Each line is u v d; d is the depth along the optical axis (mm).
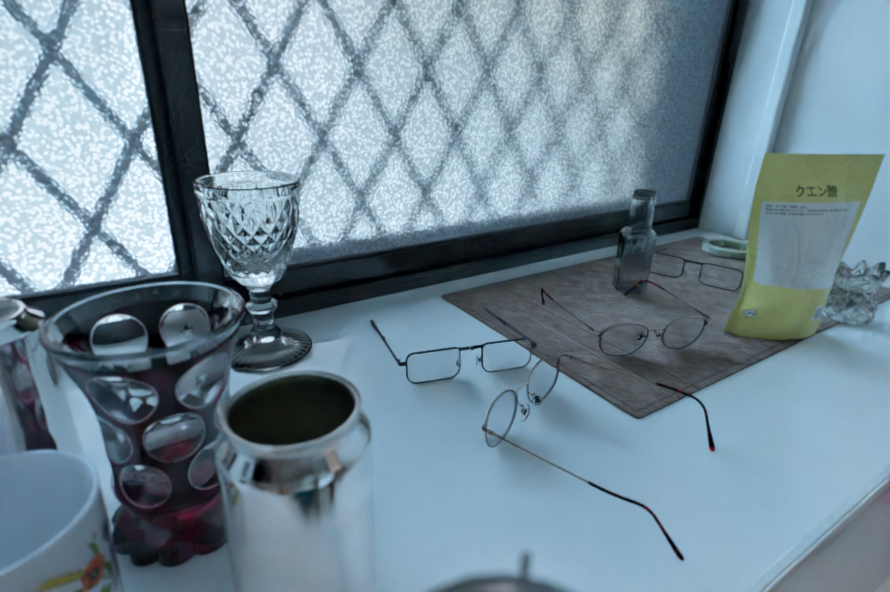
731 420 434
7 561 252
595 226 846
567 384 475
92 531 217
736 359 524
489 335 559
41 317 299
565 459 382
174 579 285
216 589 280
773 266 533
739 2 856
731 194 934
